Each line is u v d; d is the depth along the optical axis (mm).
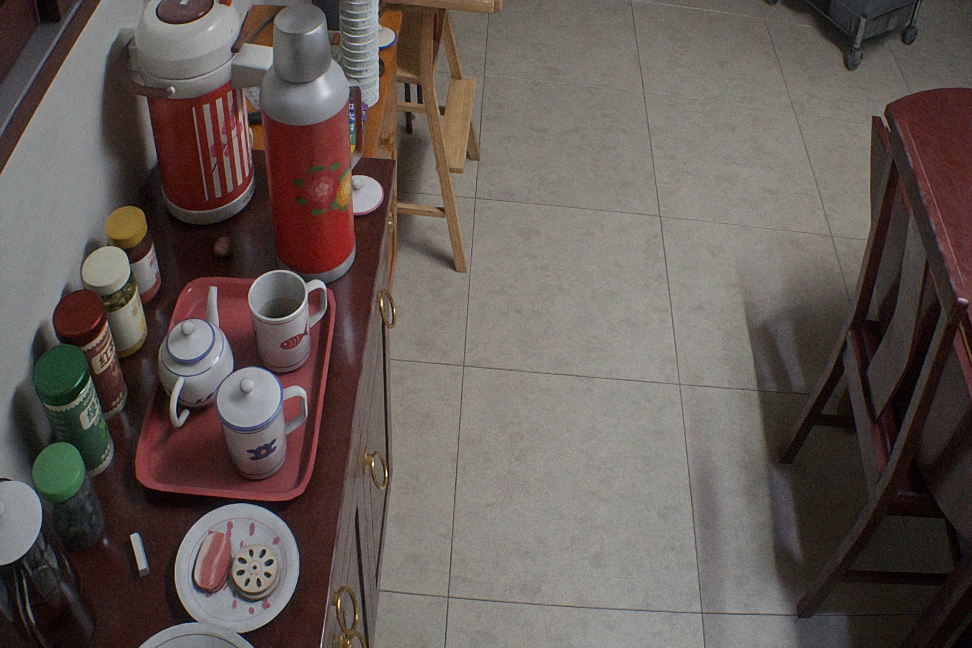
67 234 1229
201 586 1055
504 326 2561
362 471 1508
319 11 1187
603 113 3213
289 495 1138
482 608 2033
